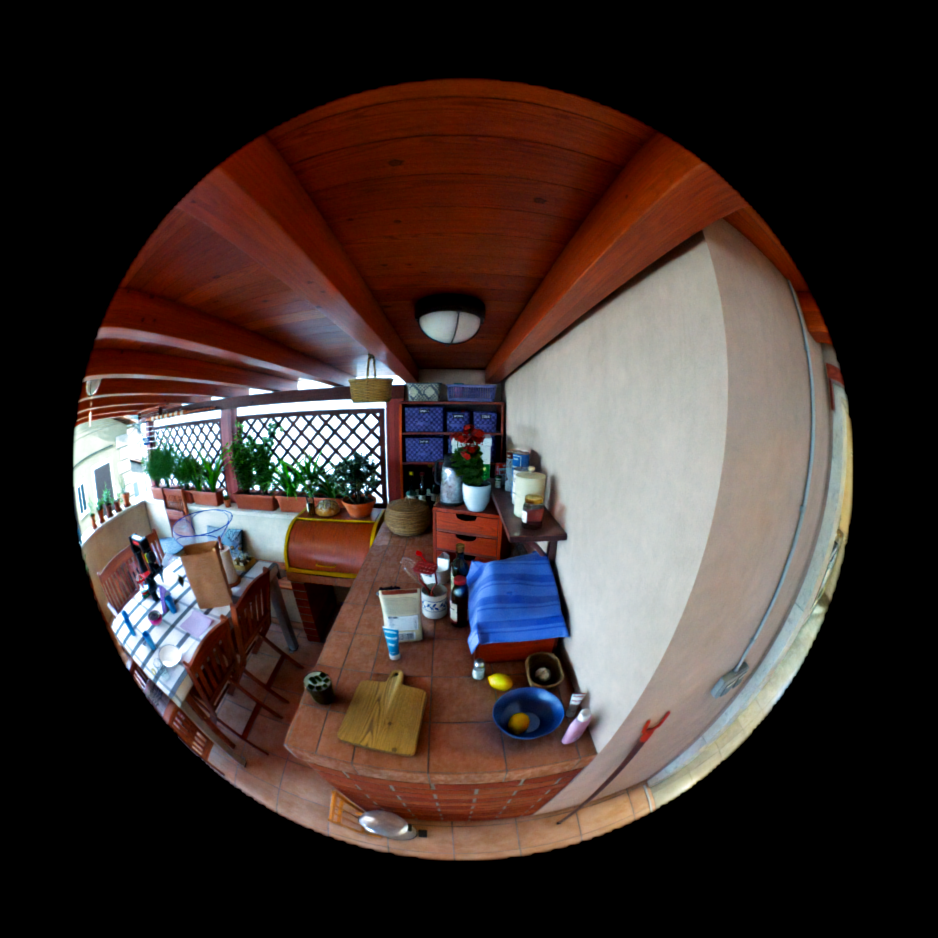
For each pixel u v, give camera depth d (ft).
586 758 1.763
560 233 1.805
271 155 0.576
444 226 1.821
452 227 1.837
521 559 3.778
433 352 6.308
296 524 7.038
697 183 0.462
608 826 1.341
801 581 1.495
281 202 0.950
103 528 4.623
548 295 2.576
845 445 0.865
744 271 0.934
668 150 0.399
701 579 1.319
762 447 1.168
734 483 1.203
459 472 4.688
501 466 5.272
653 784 2.222
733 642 1.529
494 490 5.069
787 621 1.514
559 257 2.157
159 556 5.986
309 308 3.264
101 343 1.123
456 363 7.571
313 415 8.346
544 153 0.929
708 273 1.015
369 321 3.094
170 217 0.456
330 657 3.091
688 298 1.259
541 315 2.858
